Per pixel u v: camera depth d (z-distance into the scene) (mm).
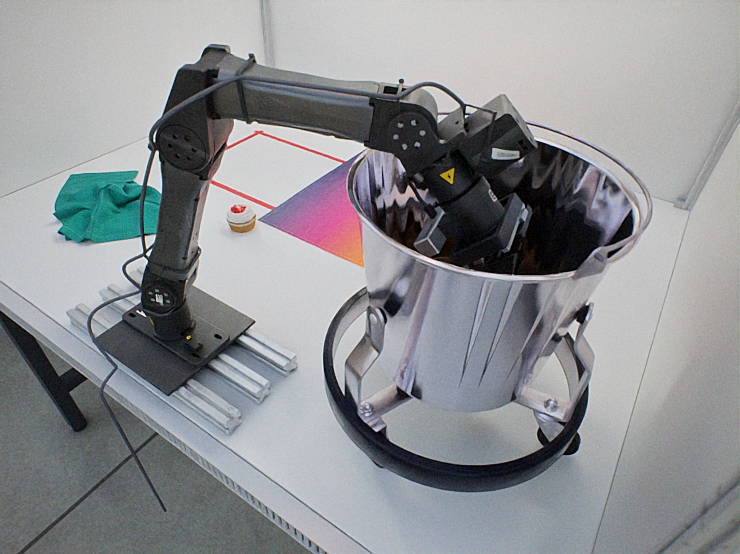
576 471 685
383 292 518
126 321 818
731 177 841
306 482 663
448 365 527
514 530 623
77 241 1046
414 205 670
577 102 1240
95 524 1380
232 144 1419
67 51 1174
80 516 1395
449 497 653
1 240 1048
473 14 1266
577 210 594
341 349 843
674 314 787
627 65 1136
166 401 755
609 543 543
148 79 1377
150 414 739
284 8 1582
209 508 1422
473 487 571
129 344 791
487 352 497
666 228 1152
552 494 659
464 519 631
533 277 405
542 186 628
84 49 1204
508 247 544
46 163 1233
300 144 1432
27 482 1465
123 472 1497
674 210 1213
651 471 509
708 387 449
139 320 818
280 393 771
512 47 1256
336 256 1037
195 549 1338
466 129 530
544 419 659
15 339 1289
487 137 502
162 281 705
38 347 1353
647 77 1127
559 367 826
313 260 1025
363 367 566
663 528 399
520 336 479
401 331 532
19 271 973
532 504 648
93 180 1239
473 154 522
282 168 1320
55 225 1094
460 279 426
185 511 1414
